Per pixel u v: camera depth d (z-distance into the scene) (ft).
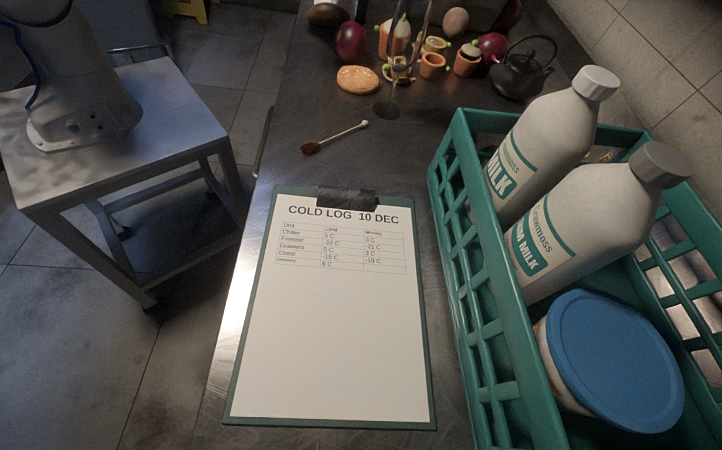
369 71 2.217
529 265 1.144
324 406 1.085
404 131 2.010
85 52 1.967
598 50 2.585
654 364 0.963
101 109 2.198
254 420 1.037
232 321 1.212
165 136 2.436
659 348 0.995
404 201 1.661
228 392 1.072
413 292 1.373
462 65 2.407
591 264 0.969
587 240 0.928
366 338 1.234
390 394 1.136
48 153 2.183
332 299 1.302
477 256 1.487
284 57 7.137
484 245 1.095
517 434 1.093
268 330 1.197
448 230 1.453
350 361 1.178
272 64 6.915
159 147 2.366
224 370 1.117
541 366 0.804
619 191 0.861
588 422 1.149
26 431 2.981
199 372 3.457
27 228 4.073
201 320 3.759
